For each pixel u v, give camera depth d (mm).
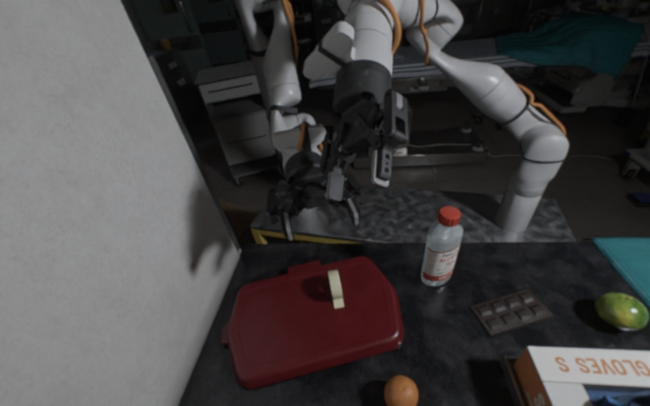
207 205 588
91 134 342
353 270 617
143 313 415
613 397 353
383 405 449
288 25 605
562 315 525
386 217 1025
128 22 400
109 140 366
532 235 890
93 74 346
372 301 560
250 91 2071
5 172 260
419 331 532
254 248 743
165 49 3430
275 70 594
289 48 606
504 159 2381
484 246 665
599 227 1728
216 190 2505
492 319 527
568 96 2672
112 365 363
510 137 2639
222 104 2393
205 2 4433
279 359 496
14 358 263
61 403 302
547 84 2915
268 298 588
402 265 650
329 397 466
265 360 499
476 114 2870
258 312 567
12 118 266
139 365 405
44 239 290
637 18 2093
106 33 365
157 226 446
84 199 332
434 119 3099
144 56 428
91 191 341
